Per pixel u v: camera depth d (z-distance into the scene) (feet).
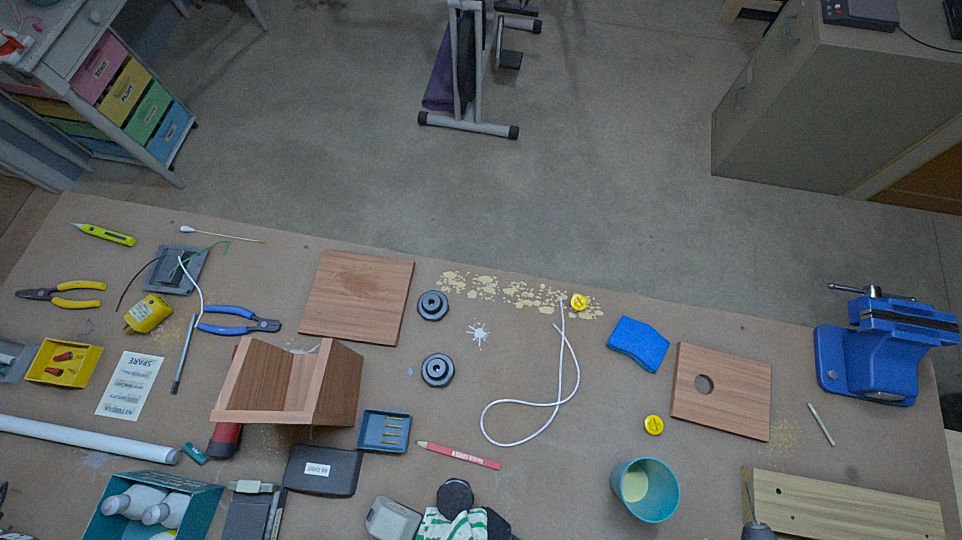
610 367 2.692
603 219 6.385
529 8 7.816
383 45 7.614
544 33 7.749
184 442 2.516
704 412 2.549
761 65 5.656
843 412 2.605
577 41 7.684
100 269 2.904
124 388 2.620
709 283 6.030
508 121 7.028
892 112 5.014
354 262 2.880
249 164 6.689
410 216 6.379
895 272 6.112
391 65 7.446
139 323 2.648
